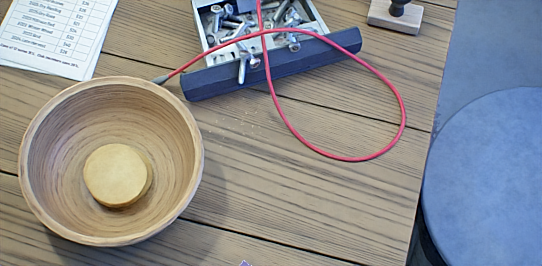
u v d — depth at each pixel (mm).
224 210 847
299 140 879
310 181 861
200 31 889
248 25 927
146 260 824
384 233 841
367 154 875
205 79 866
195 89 868
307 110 893
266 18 917
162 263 823
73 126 850
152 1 942
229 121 886
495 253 1370
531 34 2109
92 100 844
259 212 847
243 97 897
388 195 857
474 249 1376
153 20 932
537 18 2128
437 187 1421
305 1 923
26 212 841
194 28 930
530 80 2057
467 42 2095
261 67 876
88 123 856
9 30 919
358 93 903
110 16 929
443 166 1435
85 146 855
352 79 909
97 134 859
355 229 842
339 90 903
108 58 912
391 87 902
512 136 1449
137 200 839
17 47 911
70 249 827
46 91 895
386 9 922
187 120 819
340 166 869
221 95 898
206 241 833
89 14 929
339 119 890
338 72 912
